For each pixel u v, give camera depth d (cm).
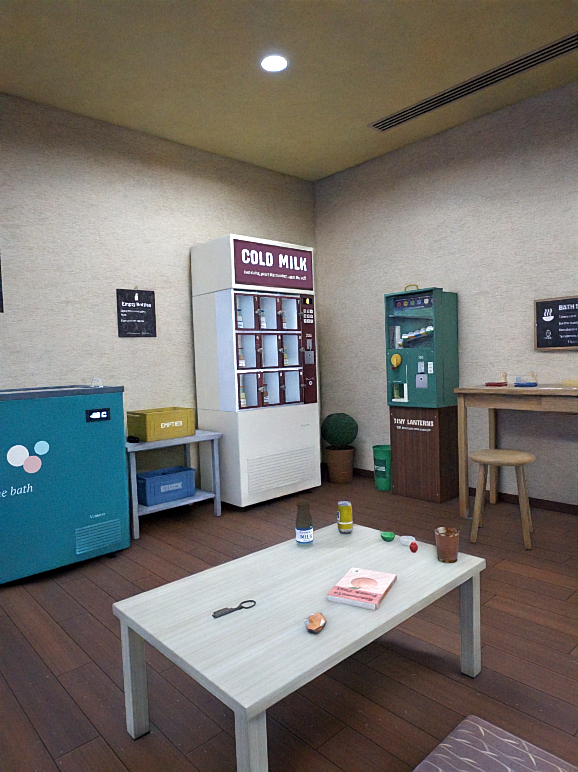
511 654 160.2
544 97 291.7
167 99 285.2
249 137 338.6
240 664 102.3
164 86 271.5
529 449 310.4
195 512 327.1
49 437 227.8
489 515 298.6
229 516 316.1
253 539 273.8
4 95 270.5
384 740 126.3
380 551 159.1
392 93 287.8
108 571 237.7
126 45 234.8
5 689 151.6
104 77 260.4
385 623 116.7
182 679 154.1
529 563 228.7
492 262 320.5
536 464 307.8
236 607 124.8
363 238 394.3
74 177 296.2
